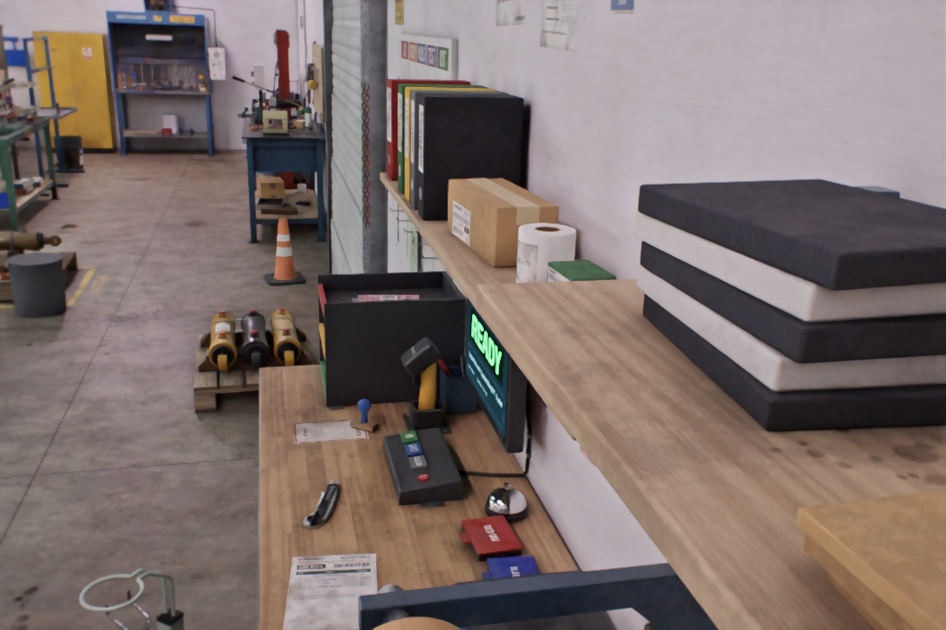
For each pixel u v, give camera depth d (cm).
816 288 45.2
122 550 325.2
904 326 46.5
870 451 45.7
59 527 338.6
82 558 319.9
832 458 44.8
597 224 146.5
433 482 181.6
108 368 490.2
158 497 361.2
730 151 103.8
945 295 47.5
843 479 42.7
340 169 576.9
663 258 60.0
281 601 149.5
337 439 207.5
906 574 29.7
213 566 317.1
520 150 181.5
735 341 51.1
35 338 531.6
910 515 33.4
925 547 31.3
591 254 149.8
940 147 71.9
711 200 56.0
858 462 44.5
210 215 873.9
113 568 314.6
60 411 436.1
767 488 41.6
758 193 59.0
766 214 52.2
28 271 557.0
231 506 356.0
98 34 1179.4
